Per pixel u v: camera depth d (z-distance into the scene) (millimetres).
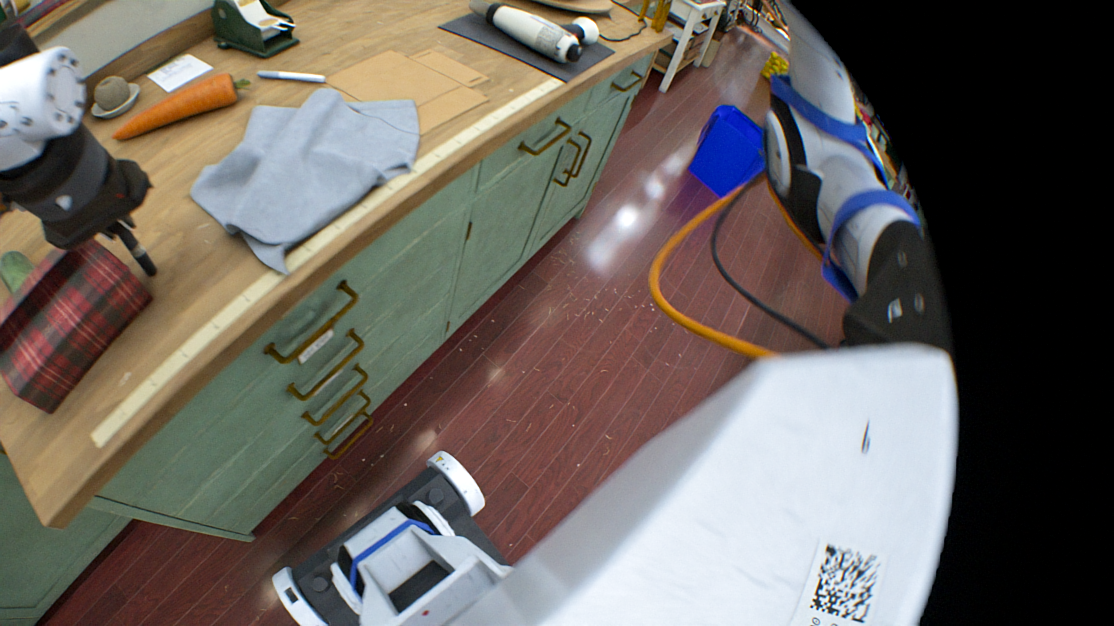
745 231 1684
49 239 364
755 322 1515
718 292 1562
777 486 58
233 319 515
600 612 61
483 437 1390
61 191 281
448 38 732
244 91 679
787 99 201
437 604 463
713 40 2008
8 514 787
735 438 71
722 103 2098
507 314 1531
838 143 179
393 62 692
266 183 527
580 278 1579
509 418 1408
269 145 606
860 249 148
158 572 1271
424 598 462
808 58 129
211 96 621
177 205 585
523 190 999
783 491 56
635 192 1740
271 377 719
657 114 1973
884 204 118
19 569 921
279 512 1330
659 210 1706
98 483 477
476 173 746
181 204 585
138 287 497
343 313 665
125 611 1229
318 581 1028
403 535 621
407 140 605
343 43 729
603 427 1389
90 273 466
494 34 735
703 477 69
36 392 443
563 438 1381
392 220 588
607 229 1661
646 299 1548
